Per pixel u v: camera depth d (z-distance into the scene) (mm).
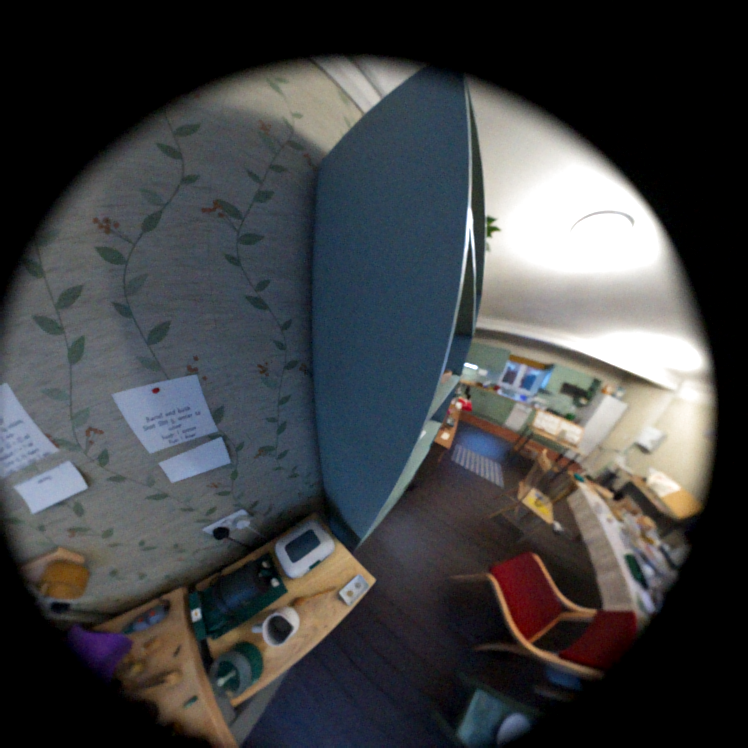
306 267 207
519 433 2495
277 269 177
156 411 133
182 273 90
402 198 64
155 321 94
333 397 294
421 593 571
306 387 352
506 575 339
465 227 53
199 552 245
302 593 282
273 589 270
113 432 84
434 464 1093
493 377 2988
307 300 248
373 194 75
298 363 307
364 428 253
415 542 921
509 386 2783
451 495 1315
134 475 115
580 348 826
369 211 91
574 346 896
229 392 222
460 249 66
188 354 147
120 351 71
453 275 82
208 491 242
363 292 156
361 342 193
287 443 379
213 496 255
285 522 526
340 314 200
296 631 168
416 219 72
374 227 101
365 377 211
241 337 198
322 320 237
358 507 397
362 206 91
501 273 710
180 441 176
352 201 93
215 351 177
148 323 88
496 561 627
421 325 125
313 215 147
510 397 2678
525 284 667
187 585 214
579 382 1239
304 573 308
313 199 125
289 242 159
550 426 1234
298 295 230
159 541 152
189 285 105
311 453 471
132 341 80
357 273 148
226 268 126
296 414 363
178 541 192
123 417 94
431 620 406
